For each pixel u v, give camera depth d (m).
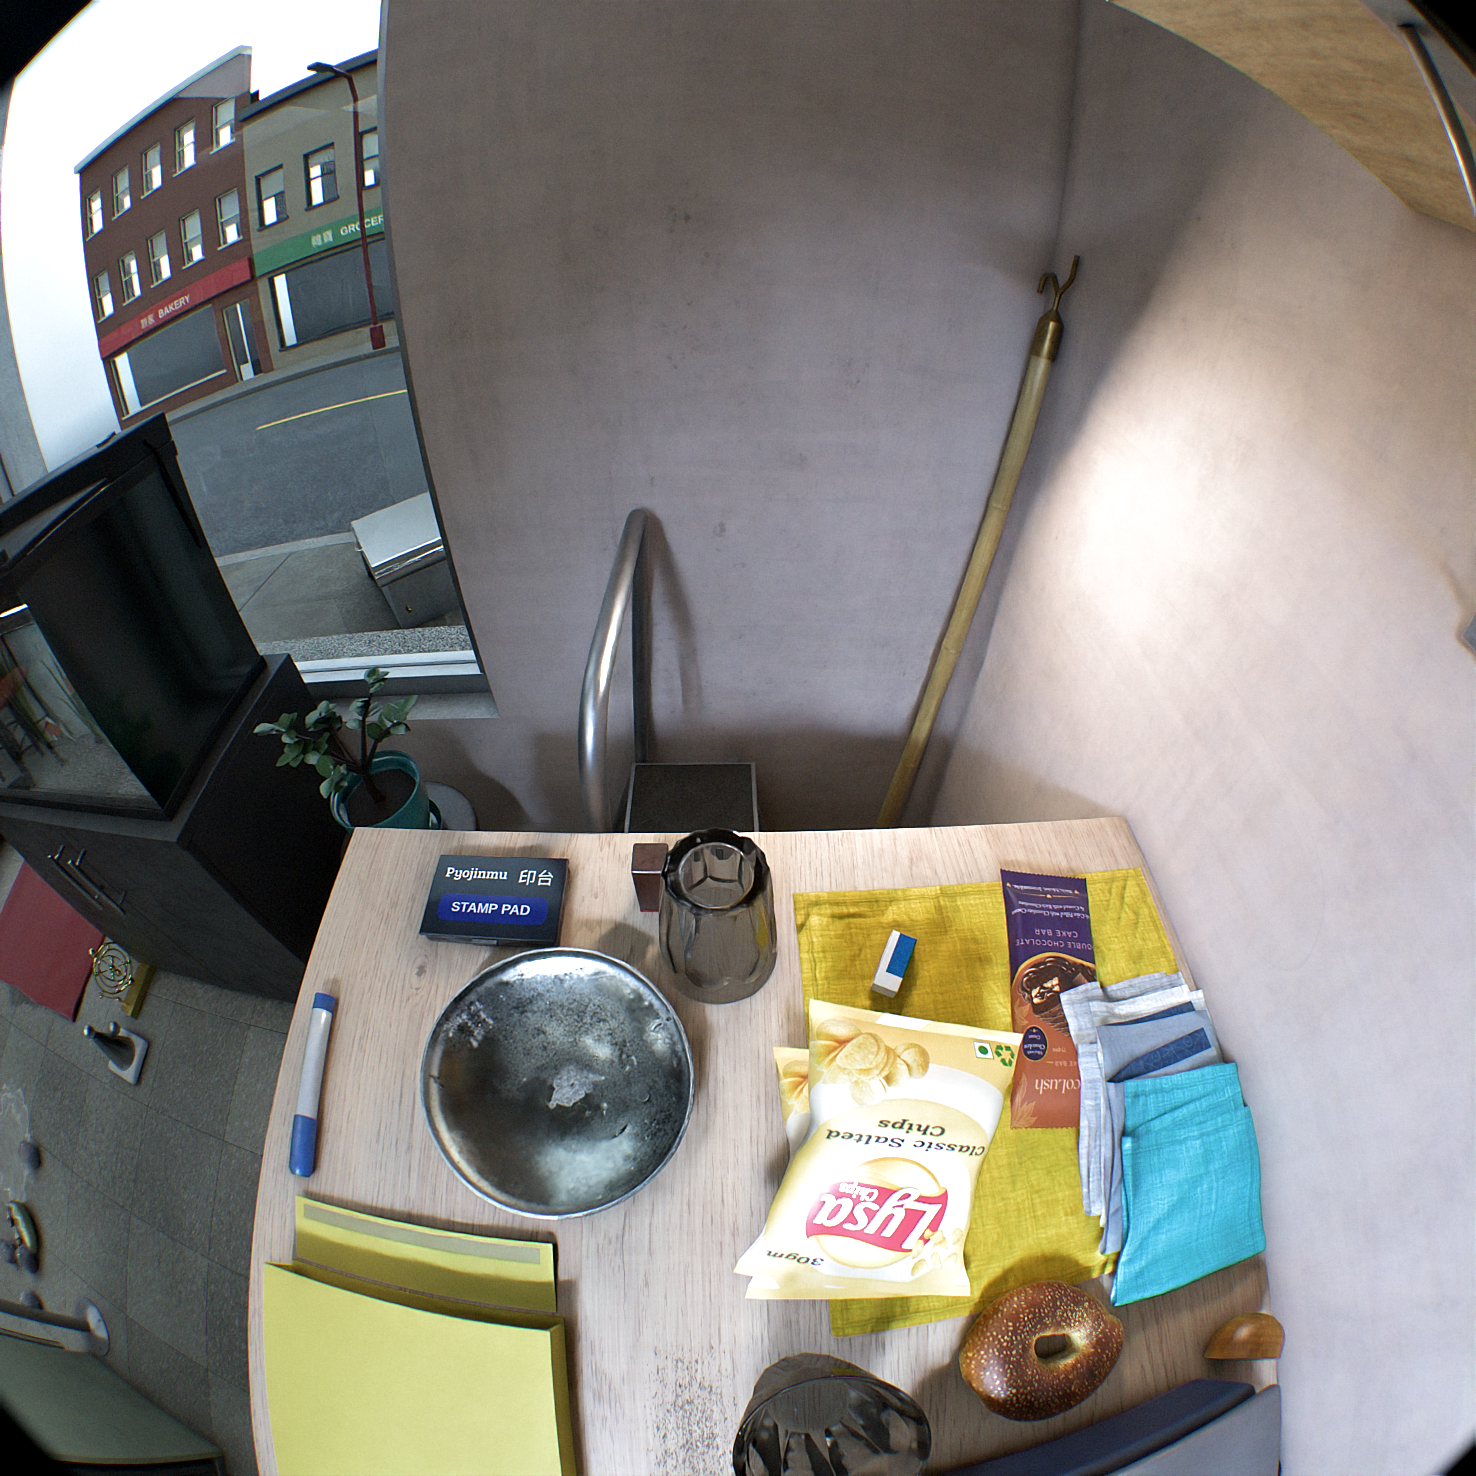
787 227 0.489
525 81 0.331
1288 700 0.305
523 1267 0.247
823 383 0.626
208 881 0.645
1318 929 0.267
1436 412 0.144
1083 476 0.537
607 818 0.502
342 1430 0.125
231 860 0.681
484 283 0.503
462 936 0.386
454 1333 0.194
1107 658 0.530
